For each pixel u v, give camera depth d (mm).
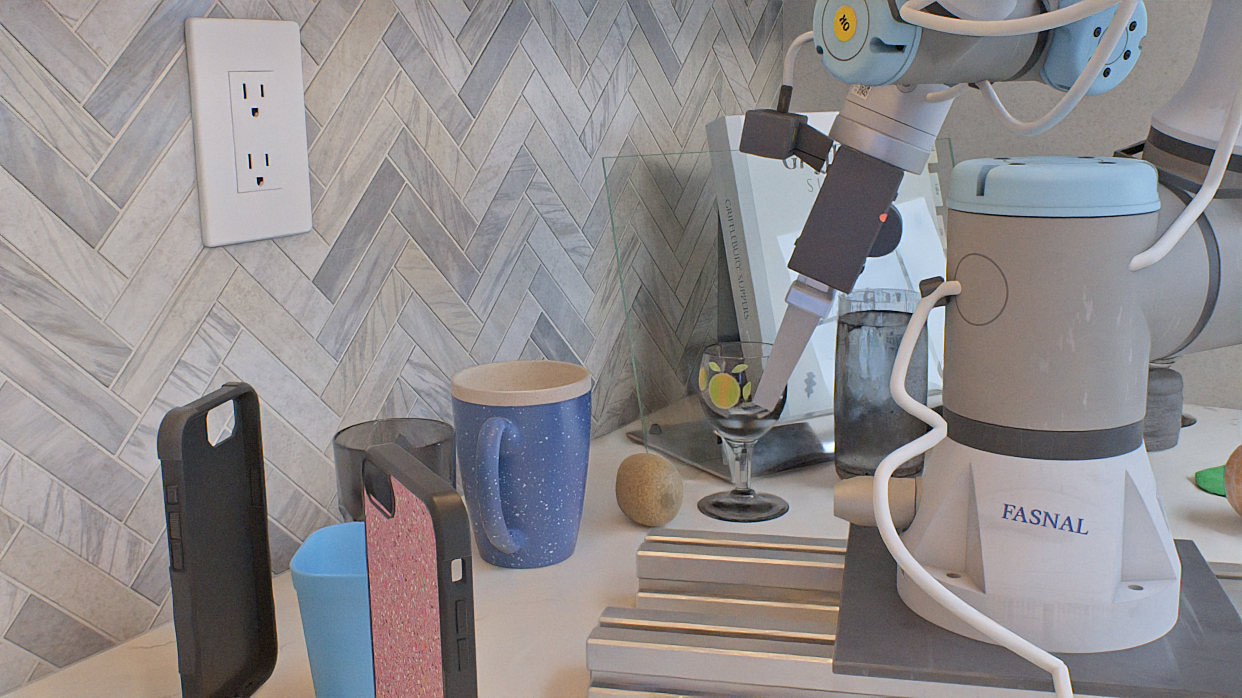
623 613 608
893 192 776
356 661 515
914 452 548
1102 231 527
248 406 618
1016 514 549
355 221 798
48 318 626
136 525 680
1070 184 524
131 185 659
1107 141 1126
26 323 617
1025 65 687
